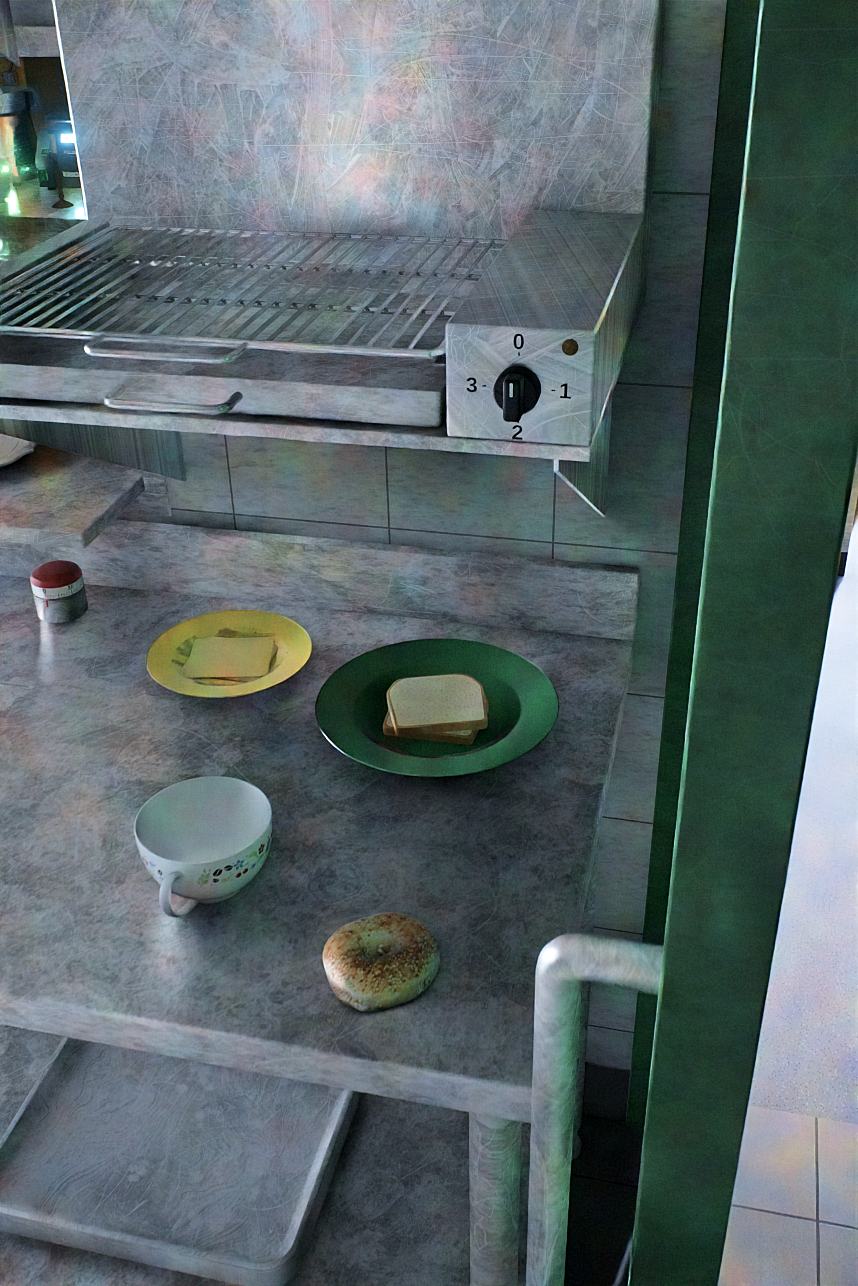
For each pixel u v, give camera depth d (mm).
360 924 1056
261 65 1202
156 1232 1554
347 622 1544
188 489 1575
